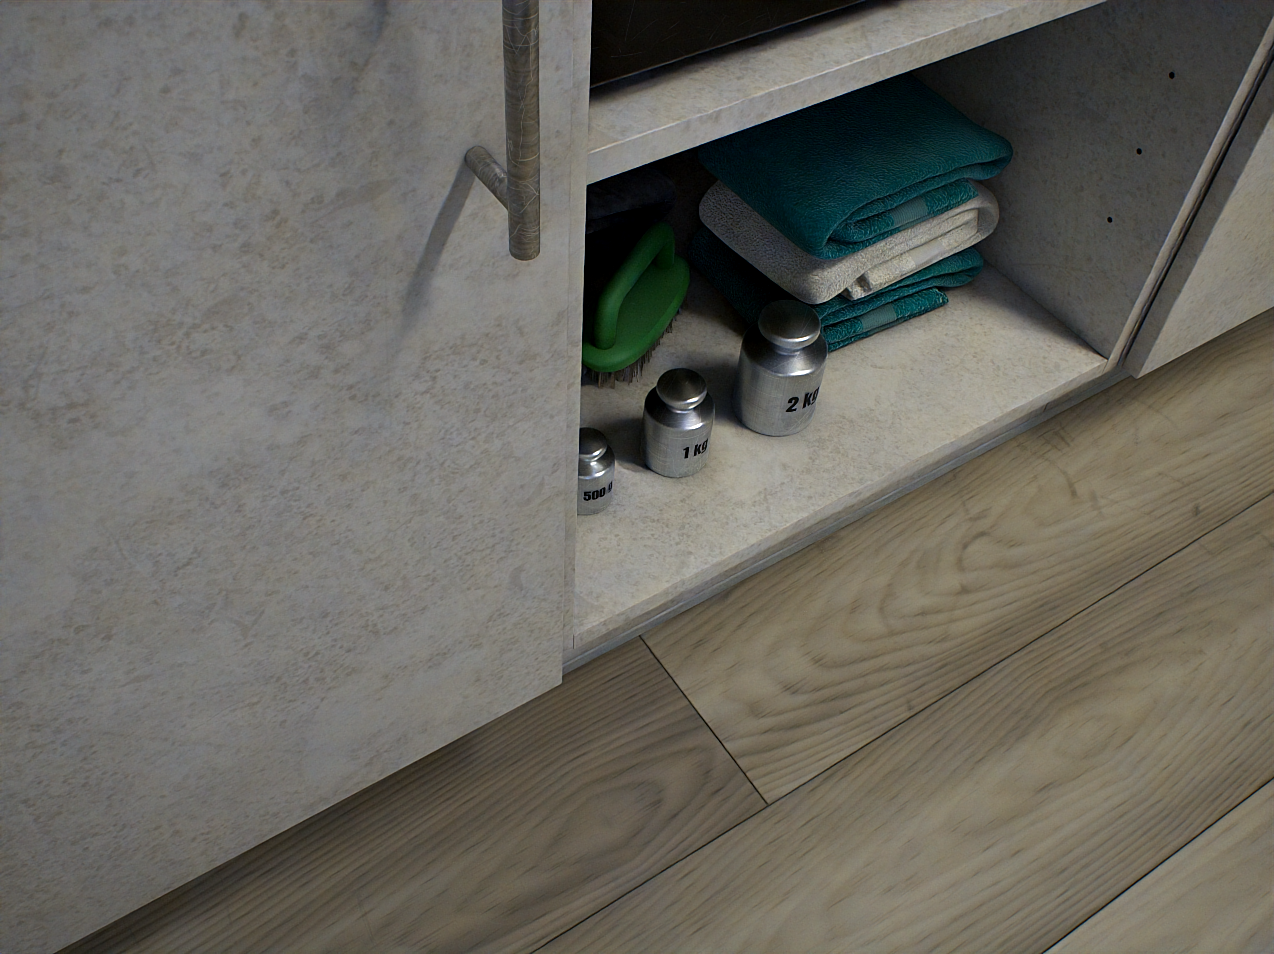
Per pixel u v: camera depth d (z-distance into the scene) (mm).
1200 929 869
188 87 401
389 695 723
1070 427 1172
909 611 1028
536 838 885
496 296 547
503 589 715
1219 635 1029
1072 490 1122
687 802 909
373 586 642
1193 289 992
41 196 398
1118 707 980
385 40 430
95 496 495
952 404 1003
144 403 478
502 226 521
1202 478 1140
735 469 947
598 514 912
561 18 466
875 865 886
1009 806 920
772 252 991
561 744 933
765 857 885
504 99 476
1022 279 1094
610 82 602
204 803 690
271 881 855
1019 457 1144
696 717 954
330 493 574
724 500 927
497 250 529
